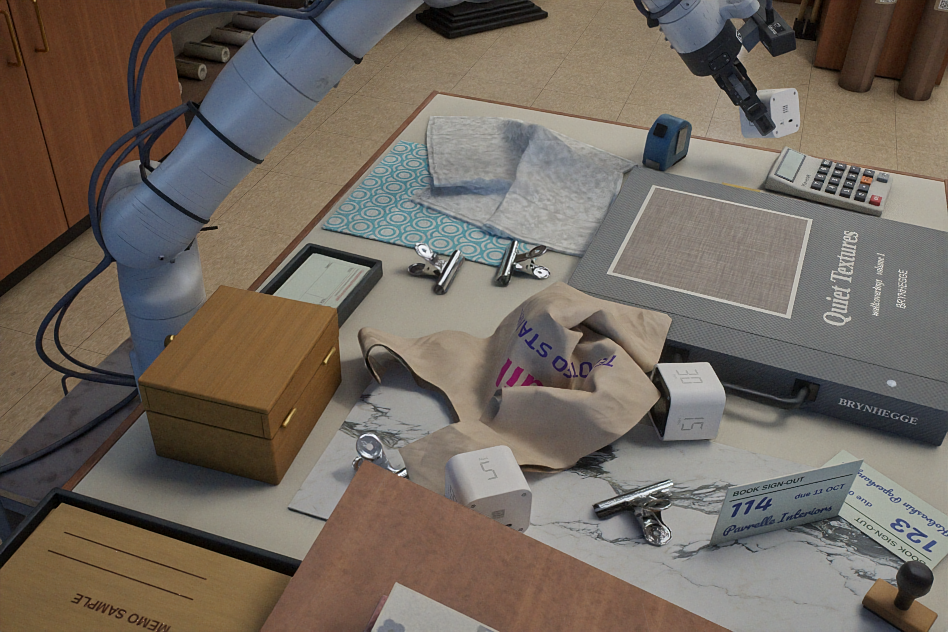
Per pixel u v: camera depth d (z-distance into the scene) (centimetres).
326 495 83.5
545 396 86.1
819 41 363.5
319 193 276.5
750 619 74.5
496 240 117.6
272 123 93.8
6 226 220.2
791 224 113.6
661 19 115.8
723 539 80.2
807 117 327.8
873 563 79.2
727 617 74.6
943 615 75.6
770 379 94.3
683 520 82.4
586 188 127.8
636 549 79.7
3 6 204.7
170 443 85.4
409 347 98.3
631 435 90.7
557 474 86.3
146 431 89.7
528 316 91.6
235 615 70.7
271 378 82.1
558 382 90.5
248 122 93.0
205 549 75.5
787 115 126.5
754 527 80.3
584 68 356.8
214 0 88.1
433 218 121.3
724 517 77.9
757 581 77.4
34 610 70.5
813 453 89.8
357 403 93.2
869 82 344.6
